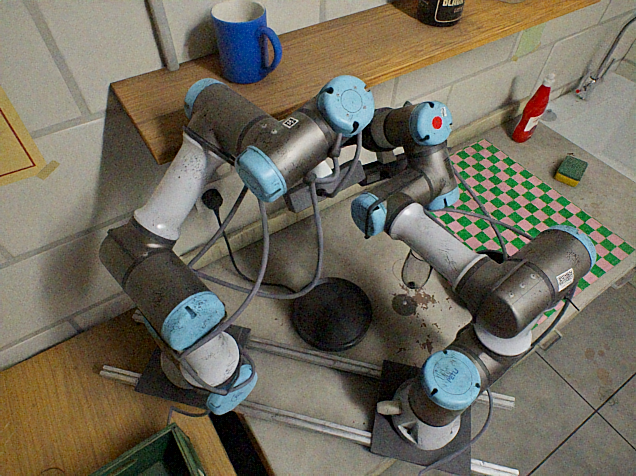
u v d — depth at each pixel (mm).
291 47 727
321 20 792
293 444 794
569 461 1603
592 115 1609
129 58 643
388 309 978
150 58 661
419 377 674
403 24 789
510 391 1763
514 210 1179
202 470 772
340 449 791
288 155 436
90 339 958
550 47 1334
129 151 750
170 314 455
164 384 832
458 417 748
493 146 1351
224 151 501
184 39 671
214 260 1045
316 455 784
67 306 919
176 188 502
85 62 613
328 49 725
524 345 660
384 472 1566
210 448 823
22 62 570
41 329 923
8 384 891
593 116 1621
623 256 1088
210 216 980
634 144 1767
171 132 577
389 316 966
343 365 871
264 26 593
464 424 798
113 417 855
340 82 446
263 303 980
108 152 728
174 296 464
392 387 839
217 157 498
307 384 865
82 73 621
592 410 1723
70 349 942
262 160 428
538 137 1387
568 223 1153
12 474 788
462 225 1141
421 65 725
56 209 746
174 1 625
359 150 516
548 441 1645
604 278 1045
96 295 946
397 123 636
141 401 876
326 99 441
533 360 1850
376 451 766
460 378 645
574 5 868
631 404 1741
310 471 767
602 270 1059
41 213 735
